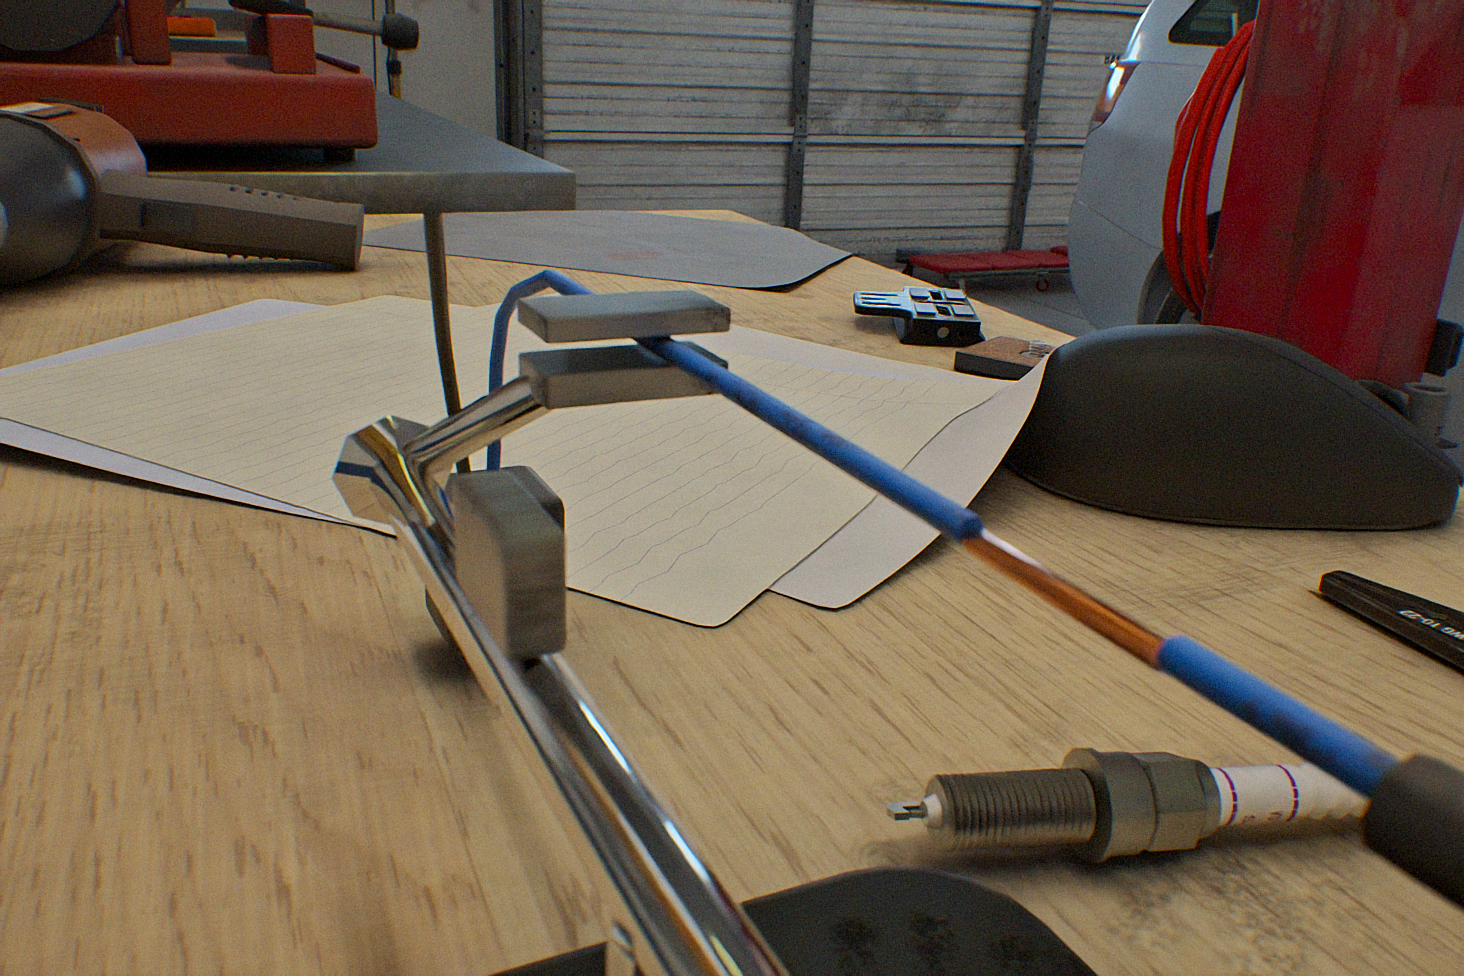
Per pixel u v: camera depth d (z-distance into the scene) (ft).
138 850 0.616
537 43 15.874
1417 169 5.357
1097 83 19.607
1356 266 5.431
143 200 1.878
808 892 0.528
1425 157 5.351
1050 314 16.424
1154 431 1.094
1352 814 0.668
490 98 16.081
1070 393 1.146
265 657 0.806
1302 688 0.828
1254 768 0.656
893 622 0.895
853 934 0.505
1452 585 1.004
